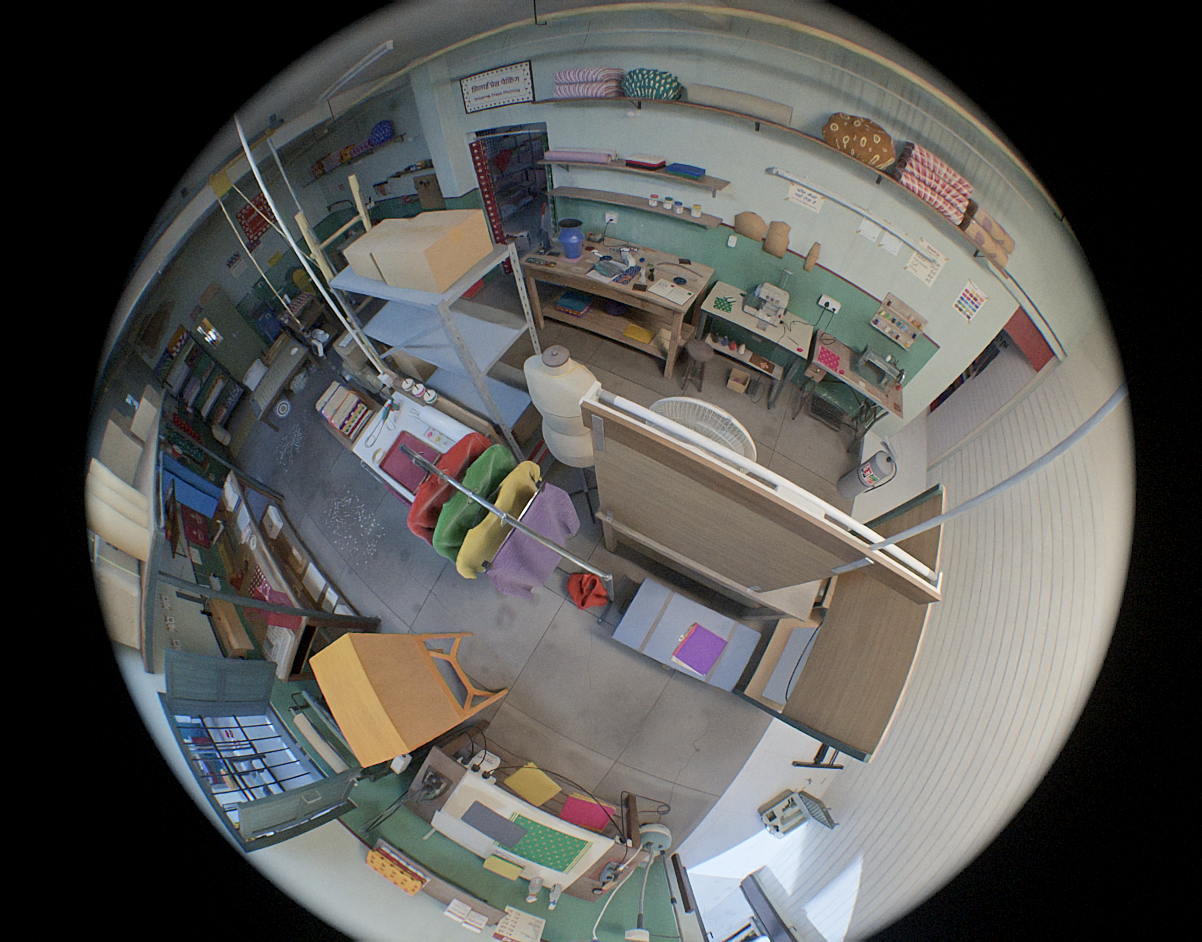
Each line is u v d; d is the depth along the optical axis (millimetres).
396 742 815
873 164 785
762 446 2728
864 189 1085
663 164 1643
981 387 1787
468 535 1047
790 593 1487
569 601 2314
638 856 975
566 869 909
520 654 2166
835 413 2860
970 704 837
